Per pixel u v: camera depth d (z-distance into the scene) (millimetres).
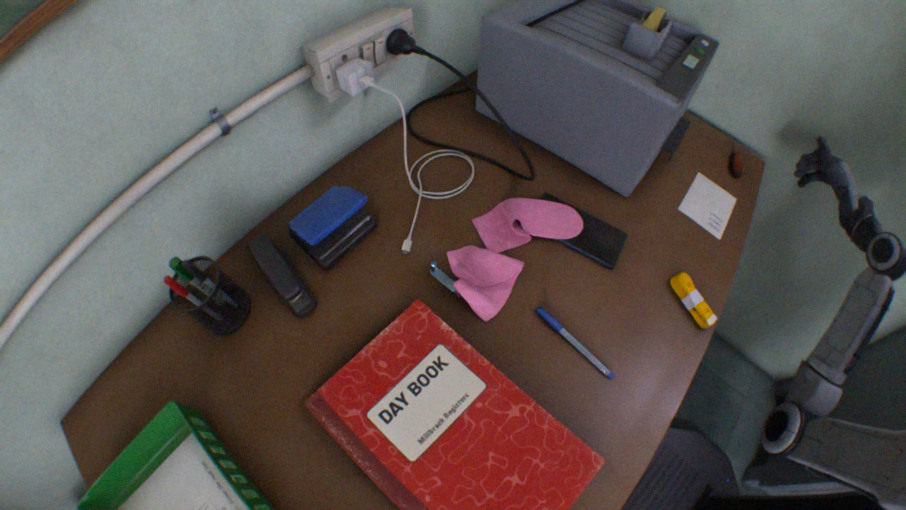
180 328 481
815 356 451
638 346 492
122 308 426
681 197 640
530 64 567
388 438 402
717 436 1076
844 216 456
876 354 697
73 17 196
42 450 346
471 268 545
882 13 335
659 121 483
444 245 571
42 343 316
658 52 586
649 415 441
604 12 665
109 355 435
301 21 424
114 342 435
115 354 445
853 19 396
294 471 395
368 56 496
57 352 344
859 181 582
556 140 650
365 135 677
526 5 594
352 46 470
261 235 522
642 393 457
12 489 278
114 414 399
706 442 845
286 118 509
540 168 661
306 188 625
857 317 394
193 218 469
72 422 378
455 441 403
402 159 663
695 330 504
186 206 448
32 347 302
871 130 497
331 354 477
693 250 579
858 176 578
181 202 437
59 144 252
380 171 647
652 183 655
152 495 346
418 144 684
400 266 550
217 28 340
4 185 208
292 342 483
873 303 371
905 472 178
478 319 510
